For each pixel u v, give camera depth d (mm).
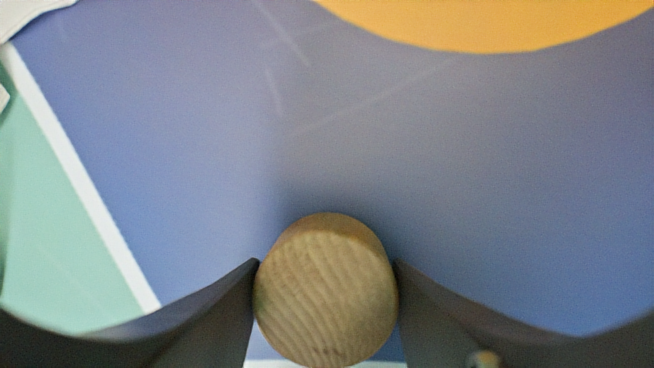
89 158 161
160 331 67
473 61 148
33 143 161
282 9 150
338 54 151
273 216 159
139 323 74
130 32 154
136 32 154
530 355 53
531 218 153
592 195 151
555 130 149
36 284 168
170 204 161
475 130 151
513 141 150
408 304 117
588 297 155
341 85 152
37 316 169
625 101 146
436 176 153
